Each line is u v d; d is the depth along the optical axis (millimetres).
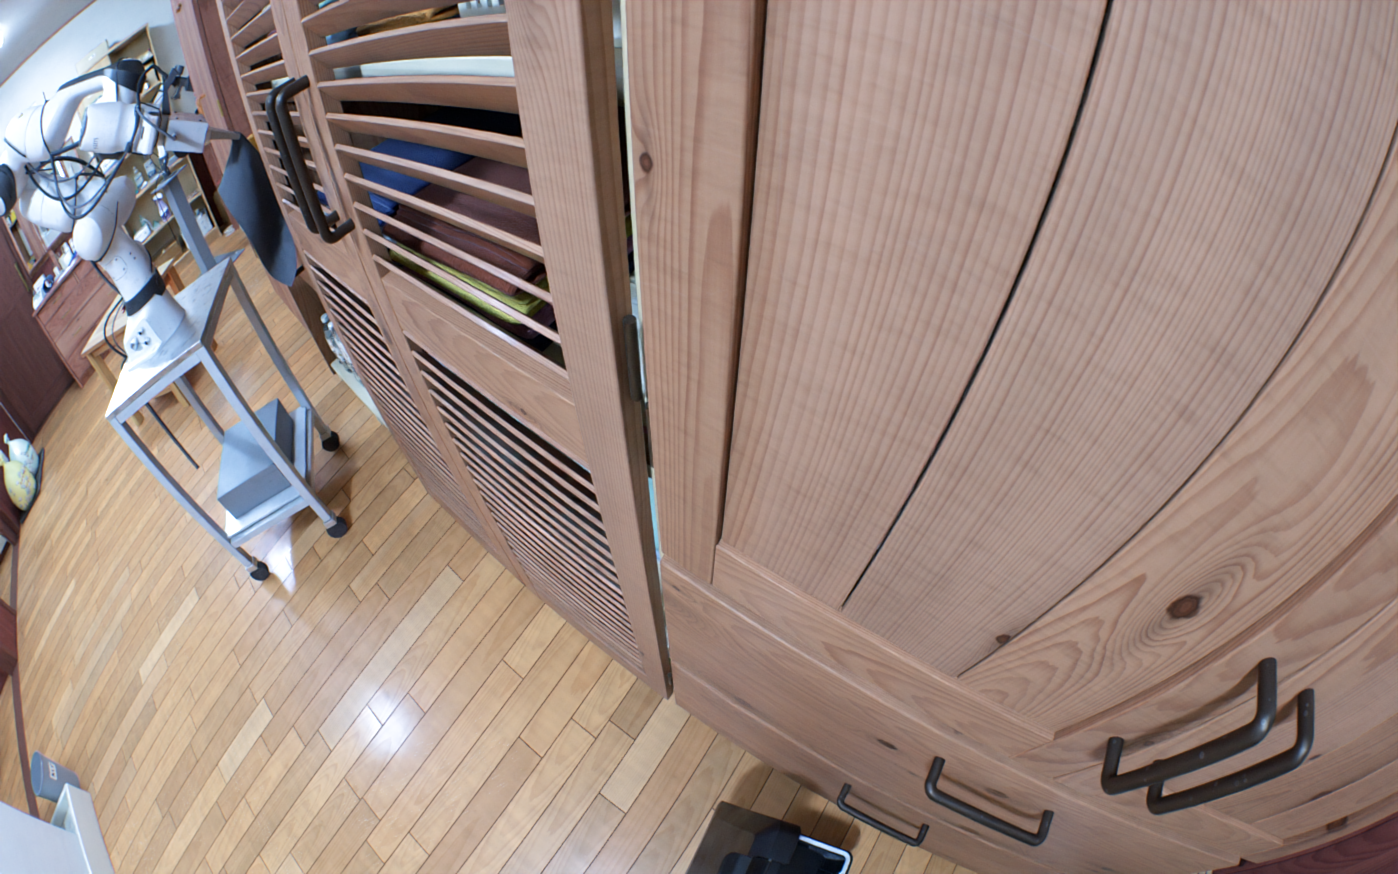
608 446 377
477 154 274
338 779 872
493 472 656
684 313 239
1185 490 131
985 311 155
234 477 1002
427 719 1006
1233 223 77
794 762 758
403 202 356
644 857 865
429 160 657
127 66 312
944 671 314
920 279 164
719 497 330
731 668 573
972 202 135
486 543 1119
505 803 912
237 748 840
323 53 273
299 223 598
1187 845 243
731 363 245
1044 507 185
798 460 269
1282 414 87
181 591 1074
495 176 598
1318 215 51
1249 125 59
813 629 374
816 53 133
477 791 920
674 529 401
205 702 886
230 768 799
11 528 865
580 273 266
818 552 313
